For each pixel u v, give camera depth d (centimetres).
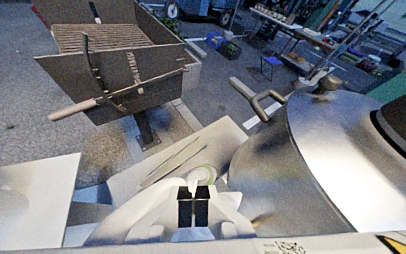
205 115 161.7
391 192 8.8
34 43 177.9
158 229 5.0
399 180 9.2
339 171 10.1
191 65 153.1
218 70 235.5
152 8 372.2
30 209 36.4
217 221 6.4
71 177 42.6
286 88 246.5
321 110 13.7
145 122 97.3
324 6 411.3
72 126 119.4
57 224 35.7
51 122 117.7
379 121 12.5
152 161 46.7
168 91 58.6
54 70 30.3
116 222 7.0
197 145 54.4
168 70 50.2
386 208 8.6
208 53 269.4
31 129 110.7
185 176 10.7
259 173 17.5
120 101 47.2
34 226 34.6
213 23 404.8
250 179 19.6
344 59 448.1
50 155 102.0
